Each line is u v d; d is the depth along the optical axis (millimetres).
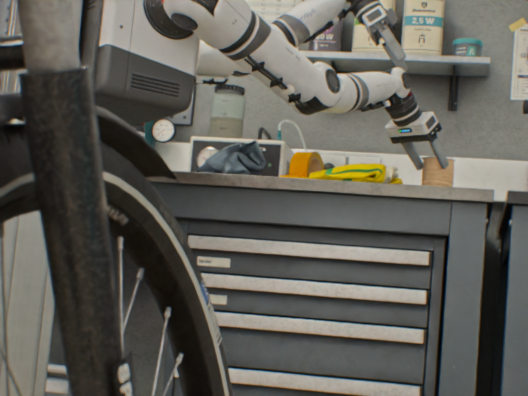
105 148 745
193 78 1865
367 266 2152
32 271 1750
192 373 946
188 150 2906
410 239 2142
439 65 2759
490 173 2743
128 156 846
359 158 2803
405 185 2113
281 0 2970
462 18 2867
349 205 2143
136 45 1805
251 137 2934
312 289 2141
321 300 2161
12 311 1728
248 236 2206
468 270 2079
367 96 2092
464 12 2868
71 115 575
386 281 2141
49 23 568
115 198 767
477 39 2852
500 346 2658
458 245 2089
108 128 795
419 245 2137
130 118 1969
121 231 799
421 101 2858
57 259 593
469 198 2085
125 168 769
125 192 773
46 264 1768
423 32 2776
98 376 606
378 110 2877
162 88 1829
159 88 1826
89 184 586
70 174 580
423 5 2786
